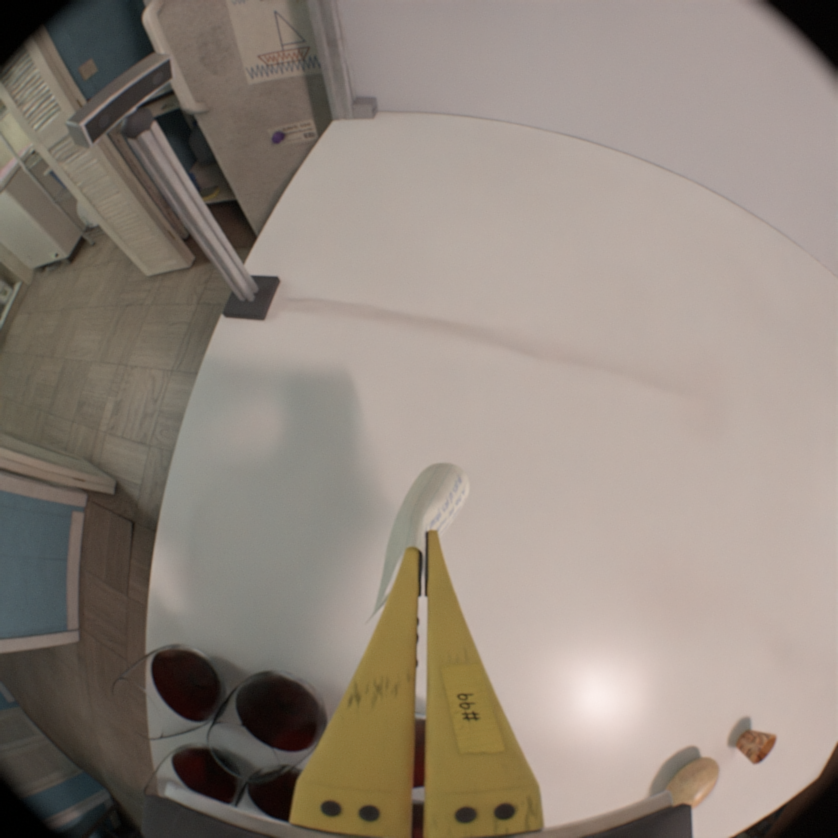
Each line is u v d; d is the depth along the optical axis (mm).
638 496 345
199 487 362
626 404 372
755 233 456
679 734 258
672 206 461
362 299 414
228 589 333
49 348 1368
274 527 350
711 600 306
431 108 520
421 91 484
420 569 125
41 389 1299
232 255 340
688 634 298
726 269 426
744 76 208
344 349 398
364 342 399
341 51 382
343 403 382
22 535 757
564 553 335
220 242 317
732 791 193
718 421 362
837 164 205
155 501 1132
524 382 382
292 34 382
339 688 304
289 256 438
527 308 405
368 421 376
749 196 440
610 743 268
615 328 397
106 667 936
